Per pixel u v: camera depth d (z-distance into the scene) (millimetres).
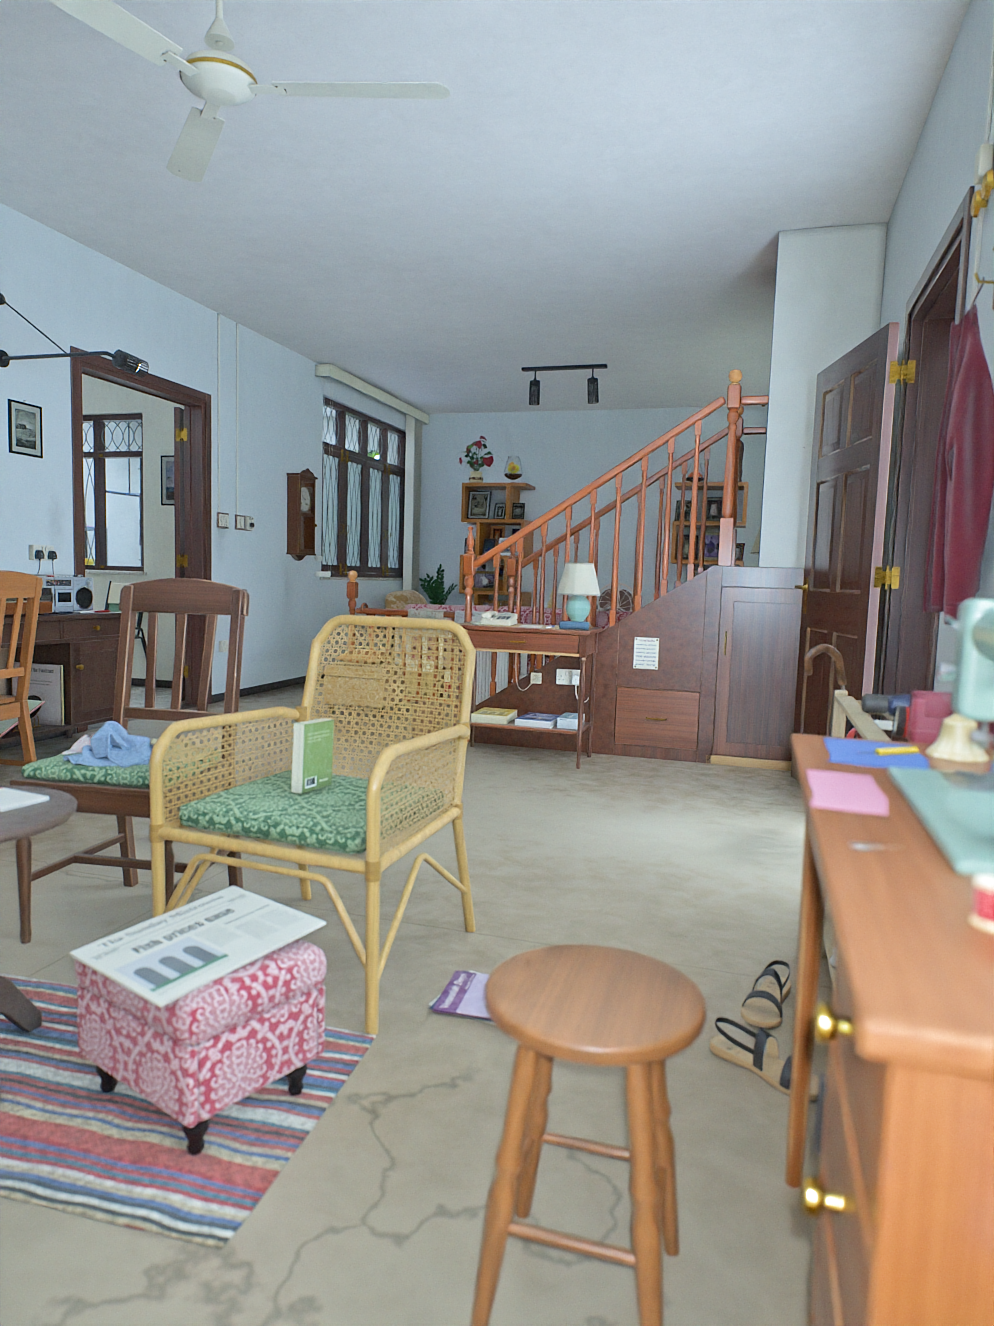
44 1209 1350
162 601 2619
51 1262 1248
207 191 4237
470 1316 1179
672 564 9288
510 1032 1092
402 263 5139
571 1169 1479
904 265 3722
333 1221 1344
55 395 4863
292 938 1620
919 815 920
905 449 3485
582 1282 1242
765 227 4462
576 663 5005
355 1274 1244
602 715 4987
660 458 9229
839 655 2415
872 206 4179
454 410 9670
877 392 3558
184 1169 1442
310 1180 1433
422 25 2905
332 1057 1788
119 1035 1541
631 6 2777
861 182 3935
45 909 2519
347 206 4362
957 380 2072
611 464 9384
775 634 4667
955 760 1247
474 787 4129
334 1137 1543
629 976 1222
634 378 7879
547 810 3759
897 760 1237
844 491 3918
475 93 3305
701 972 2241
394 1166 1473
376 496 9163
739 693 4748
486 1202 1394
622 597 8048
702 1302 1213
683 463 5660
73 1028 1870
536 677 5047
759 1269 1275
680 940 2438
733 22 2841
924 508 3483
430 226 4581
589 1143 1308
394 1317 1174
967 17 2728
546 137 3619
